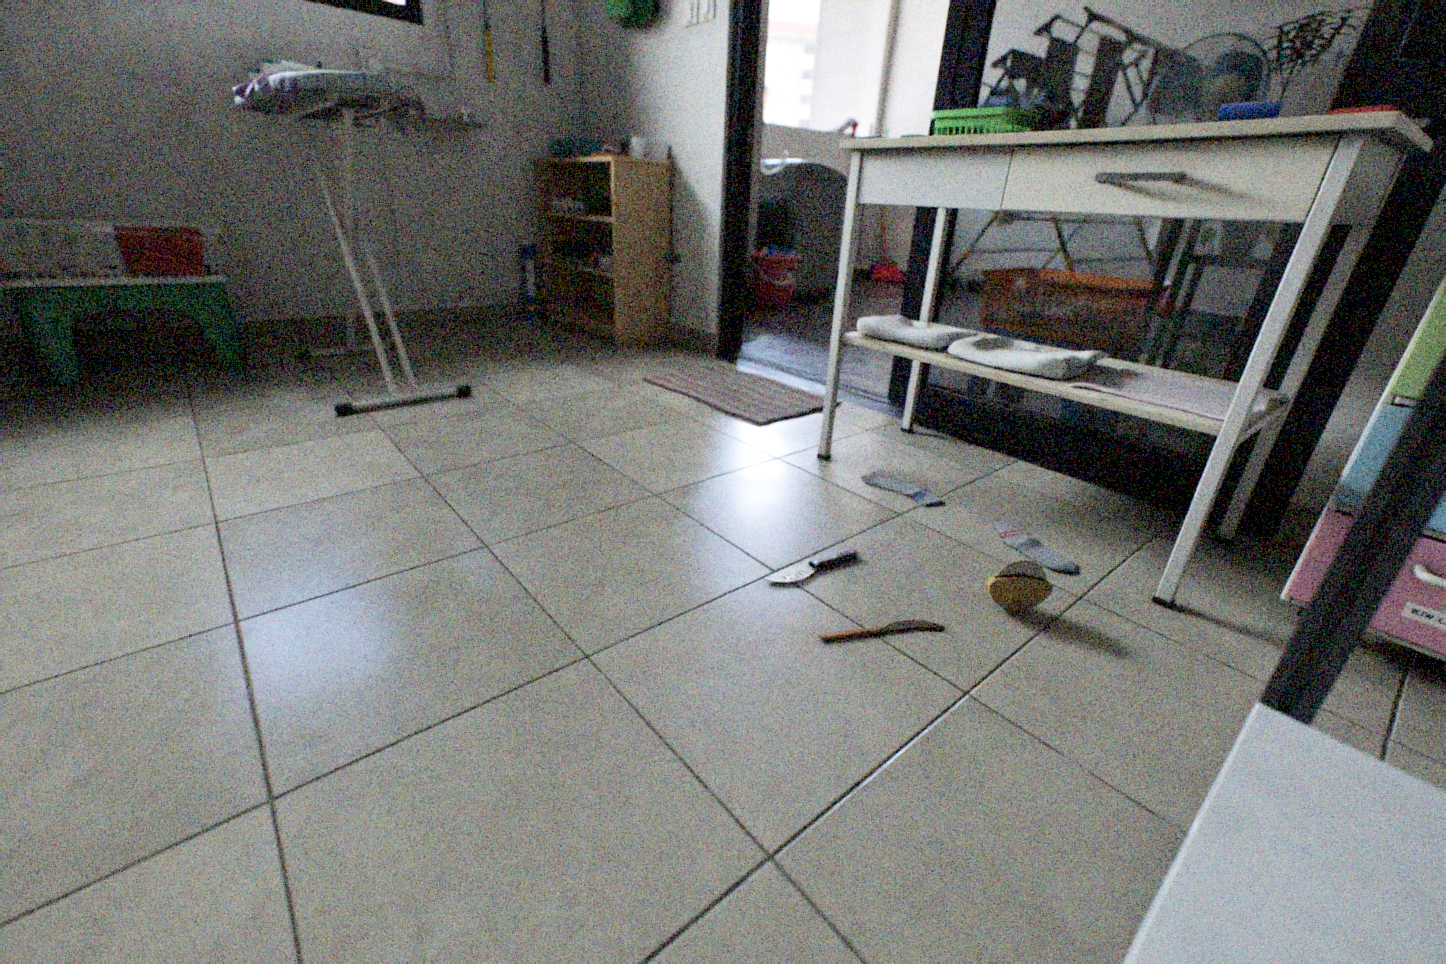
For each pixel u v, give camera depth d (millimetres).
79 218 2181
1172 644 1035
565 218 3193
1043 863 678
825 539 1307
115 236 1946
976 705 888
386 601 1048
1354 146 835
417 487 1444
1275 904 421
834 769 777
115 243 2210
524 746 789
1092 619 1089
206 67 2251
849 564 1221
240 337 2275
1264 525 1424
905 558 1250
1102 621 1085
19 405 1819
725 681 912
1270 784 509
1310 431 1329
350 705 838
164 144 2248
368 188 2670
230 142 2352
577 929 597
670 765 773
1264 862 448
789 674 931
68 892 615
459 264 3008
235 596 1043
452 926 595
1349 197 912
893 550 1277
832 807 729
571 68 3031
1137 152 1015
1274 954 393
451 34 2676
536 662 930
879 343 1502
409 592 1074
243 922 594
